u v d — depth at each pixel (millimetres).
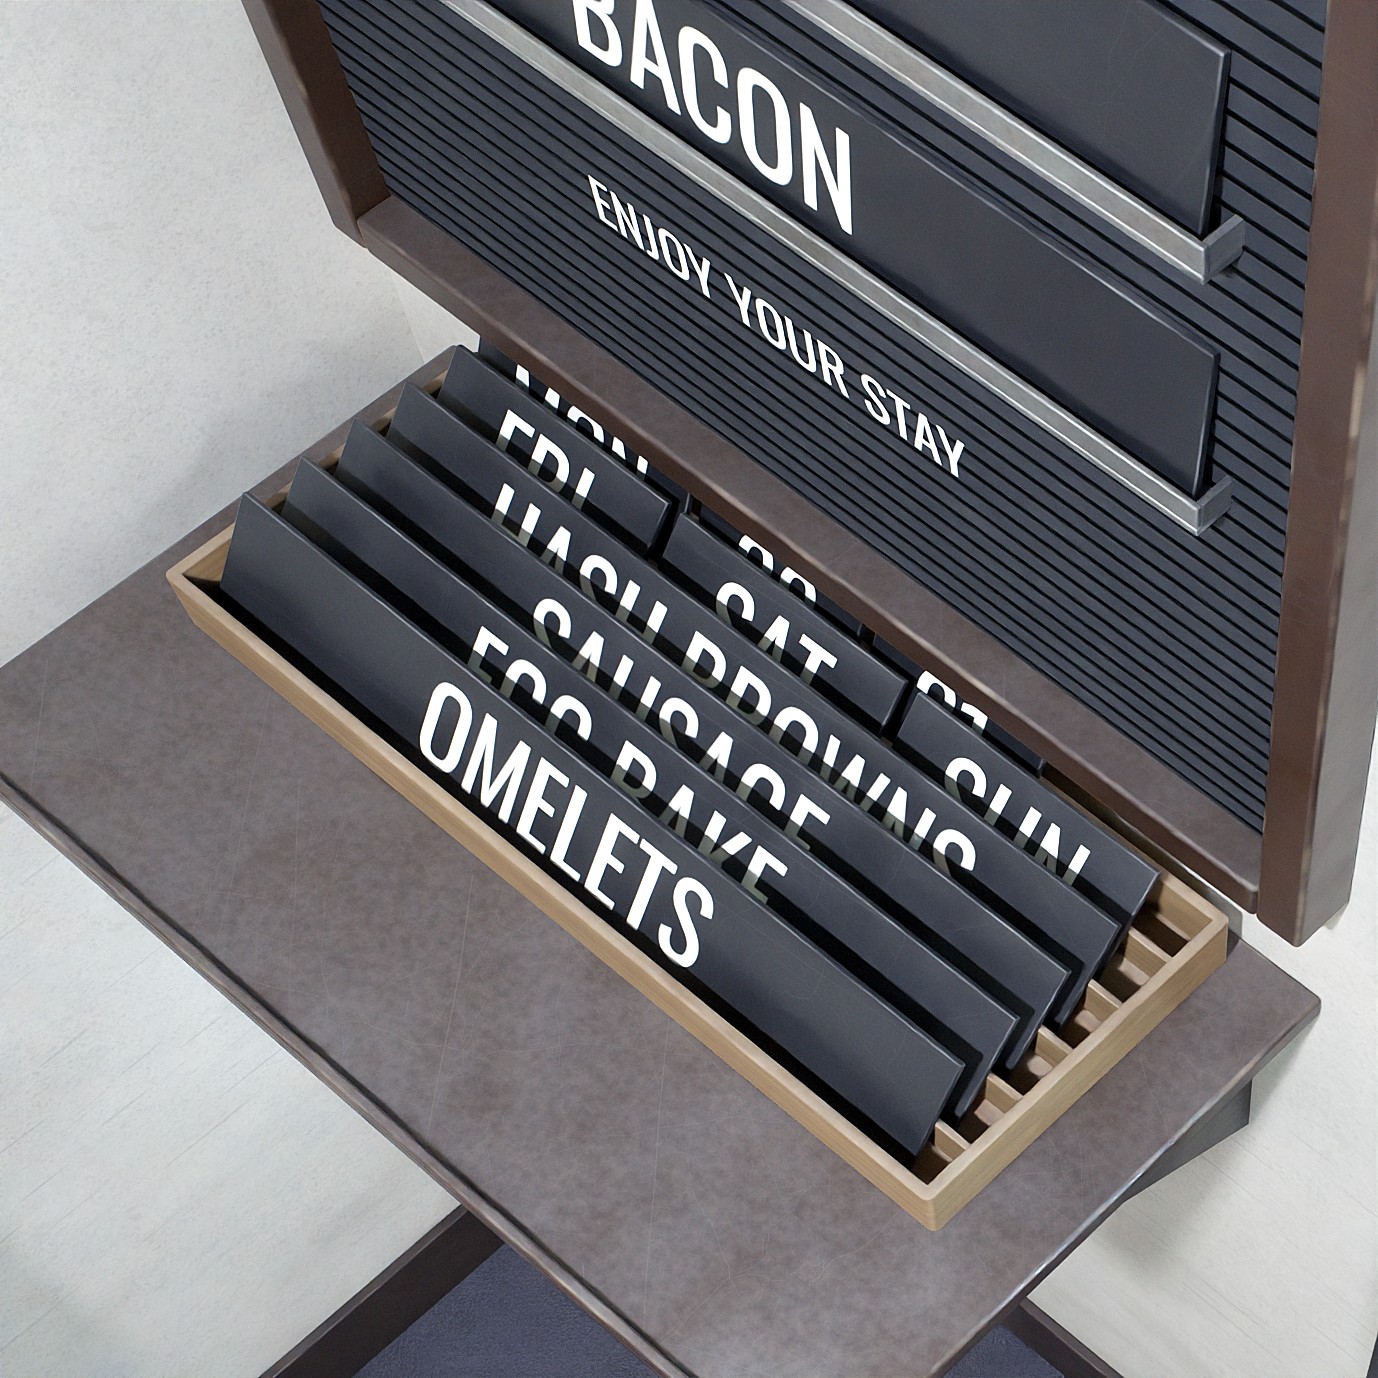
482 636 1215
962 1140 1132
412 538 1254
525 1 966
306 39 1132
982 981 1159
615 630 1208
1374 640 912
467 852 1226
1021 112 793
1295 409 833
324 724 1239
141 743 1246
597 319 1171
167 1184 1754
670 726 1207
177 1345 1905
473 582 1243
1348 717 946
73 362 1228
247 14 1126
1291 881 1048
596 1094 1175
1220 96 732
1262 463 871
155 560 1292
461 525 1237
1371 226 698
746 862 1175
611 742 1194
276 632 1247
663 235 1056
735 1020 1172
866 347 1008
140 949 1562
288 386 1347
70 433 1255
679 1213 1151
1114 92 758
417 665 1204
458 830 1208
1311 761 957
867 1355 1126
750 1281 1139
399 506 1253
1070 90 771
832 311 1005
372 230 1220
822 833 1181
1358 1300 1506
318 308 1326
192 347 1279
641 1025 1190
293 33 1125
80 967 1530
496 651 1214
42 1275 1711
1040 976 1143
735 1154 1164
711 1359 1123
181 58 1161
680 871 1159
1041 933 1167
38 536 1283
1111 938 1150
